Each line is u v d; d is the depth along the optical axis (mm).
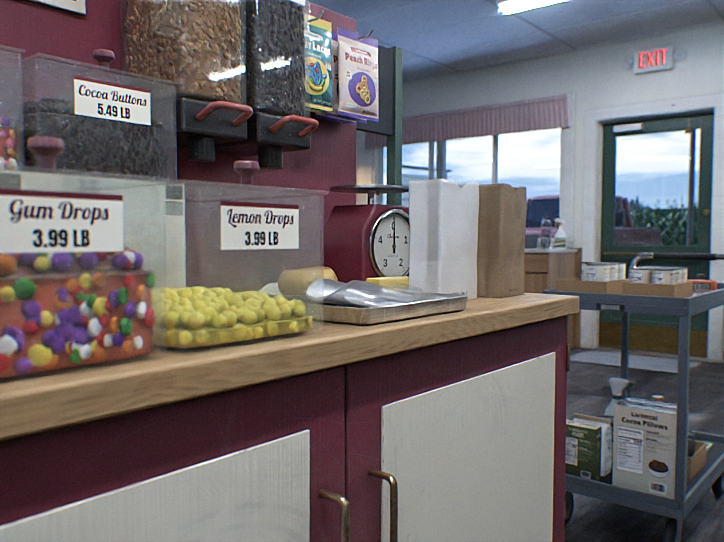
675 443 2028
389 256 1305
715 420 3658
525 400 1083
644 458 2089
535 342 1111
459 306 935
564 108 6010
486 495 992
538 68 6243
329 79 1308
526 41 5765
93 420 512
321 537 717
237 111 1040
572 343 6047
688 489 2156
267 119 1088
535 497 1125
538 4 4622
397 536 759
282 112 1121
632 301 2058
